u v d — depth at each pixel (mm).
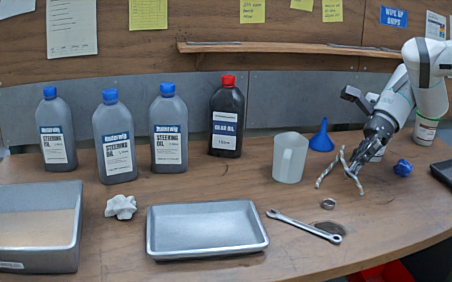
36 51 850
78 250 598
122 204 714
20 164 904
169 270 594
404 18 1076
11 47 819
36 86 892
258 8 956
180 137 861
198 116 1059
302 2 976
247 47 911
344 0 1002
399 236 683
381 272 1433
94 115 778
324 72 1096
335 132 1203
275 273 596
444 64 665
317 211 773
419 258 1352
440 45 668
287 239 684
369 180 904
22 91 885
